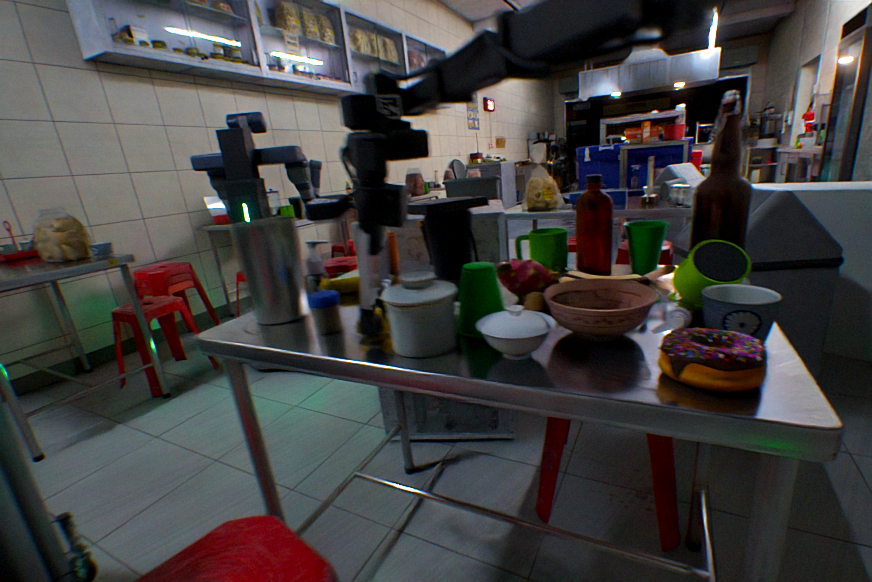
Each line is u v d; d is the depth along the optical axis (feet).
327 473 4.767
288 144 12.346
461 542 3.728
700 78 21.720
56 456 5.538
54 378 7.840
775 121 25.351
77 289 8.075
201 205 10.146
